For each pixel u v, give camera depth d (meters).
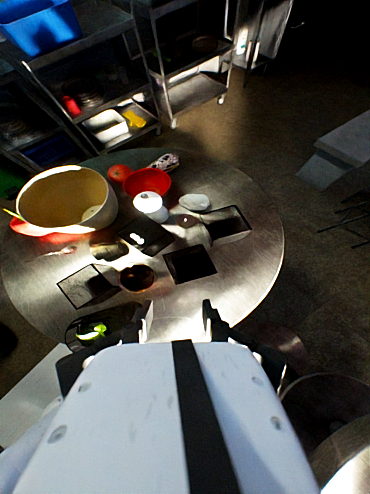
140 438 0.059
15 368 1.230
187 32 1.530
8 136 1.225
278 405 0.074
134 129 1.696
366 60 1.985
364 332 1.145
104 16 1.083
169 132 1.851
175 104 1.767
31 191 0.345
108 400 0.072
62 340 0.350
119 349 0.104
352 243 1.336
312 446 0.541
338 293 1.232
